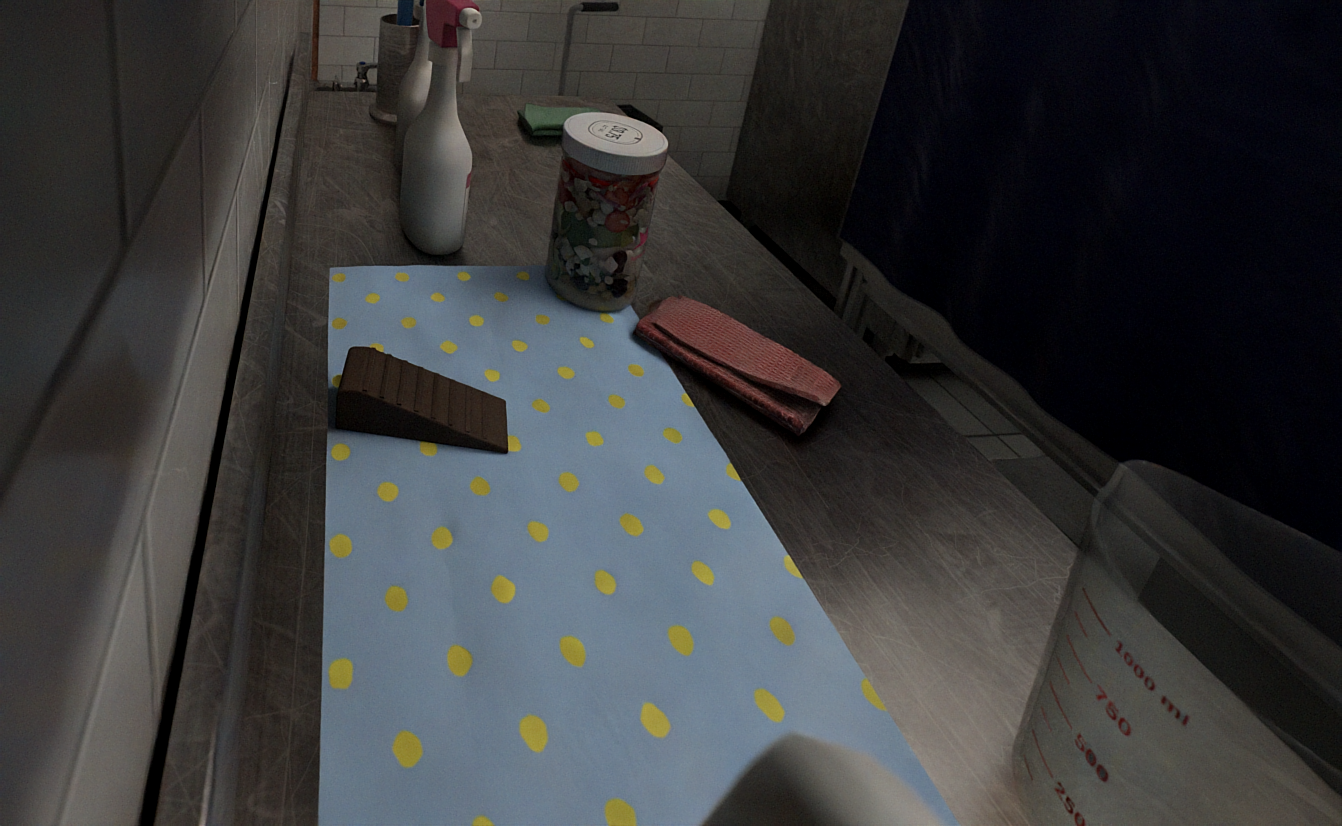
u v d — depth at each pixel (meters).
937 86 0.906
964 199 0.864
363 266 0.619
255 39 0.466
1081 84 0.724
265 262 0.465
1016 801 0.290
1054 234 0.749
